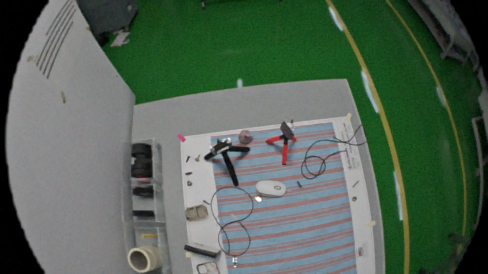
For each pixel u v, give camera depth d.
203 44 2.329
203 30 2.408
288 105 1.026
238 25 2.419
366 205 0.865
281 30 2.381
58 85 0.472
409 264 1.492
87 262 0.476
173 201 0.893
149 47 2.360
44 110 0.405
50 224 0.358
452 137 1.914
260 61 2.228
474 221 1.437
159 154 0.961
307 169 0.921
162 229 0.852
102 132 0.758
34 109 0.352
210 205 0.886
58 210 0.419
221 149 0.741
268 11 2.503
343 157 0.939
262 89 1.055
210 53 2.280
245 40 2.332
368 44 2.335
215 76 2.177
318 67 2.200
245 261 0.808
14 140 0.242
